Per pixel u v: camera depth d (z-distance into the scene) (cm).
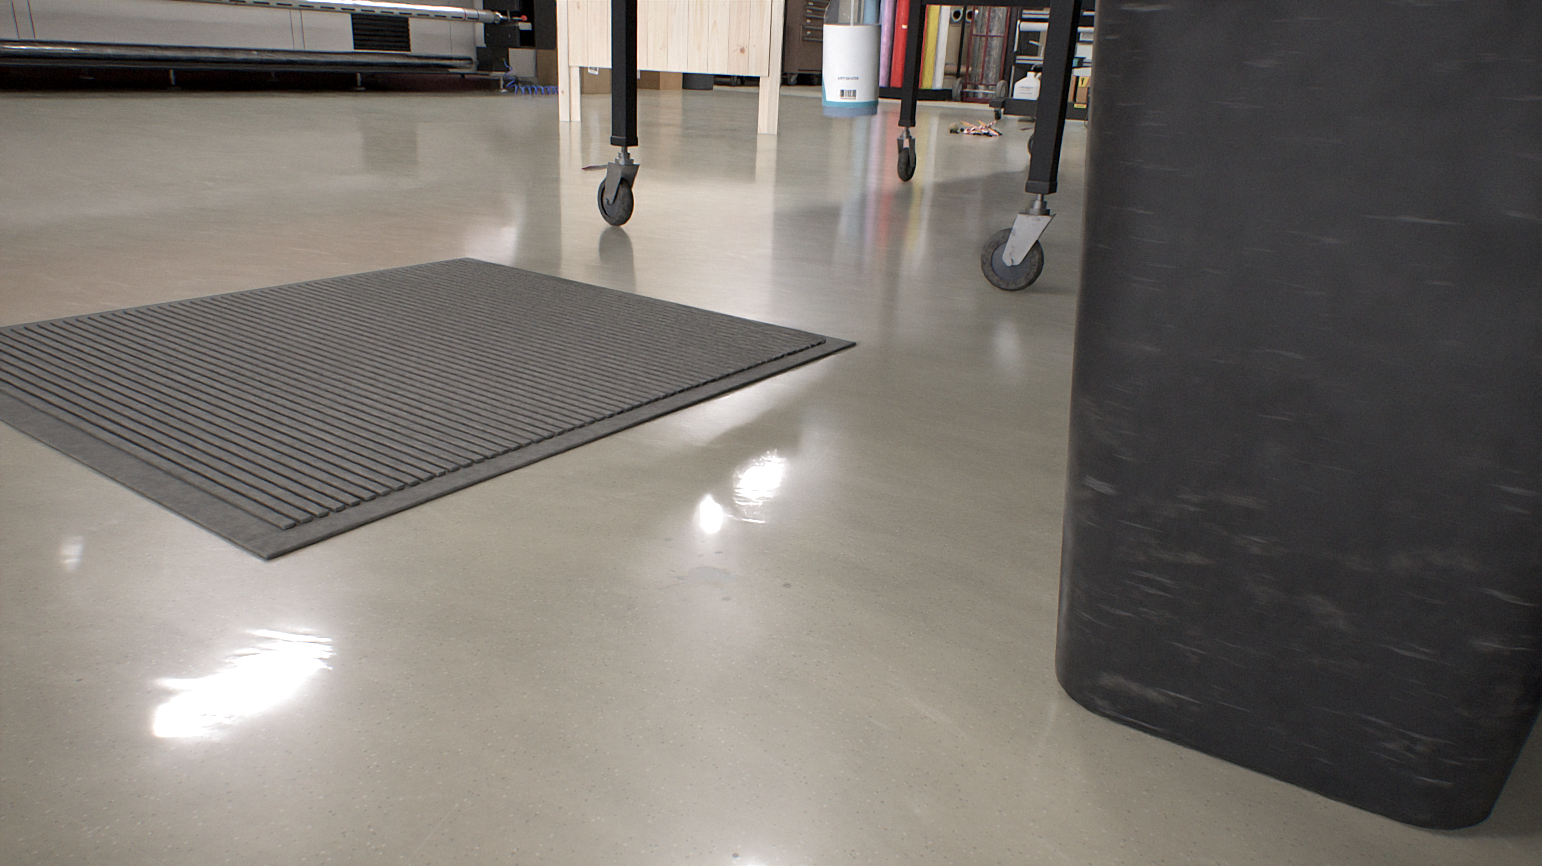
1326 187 41.5
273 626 59.9
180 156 265.9
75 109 381.4
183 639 58.2
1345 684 47.7
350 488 76.6
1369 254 41.5
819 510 79.0
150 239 163.7
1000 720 54.8
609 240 183.5
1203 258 44.8
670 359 112.5
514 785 48.2
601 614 63.0
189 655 56.8
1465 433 41.8
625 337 120.5
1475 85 38.0
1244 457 46.7
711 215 217.3
